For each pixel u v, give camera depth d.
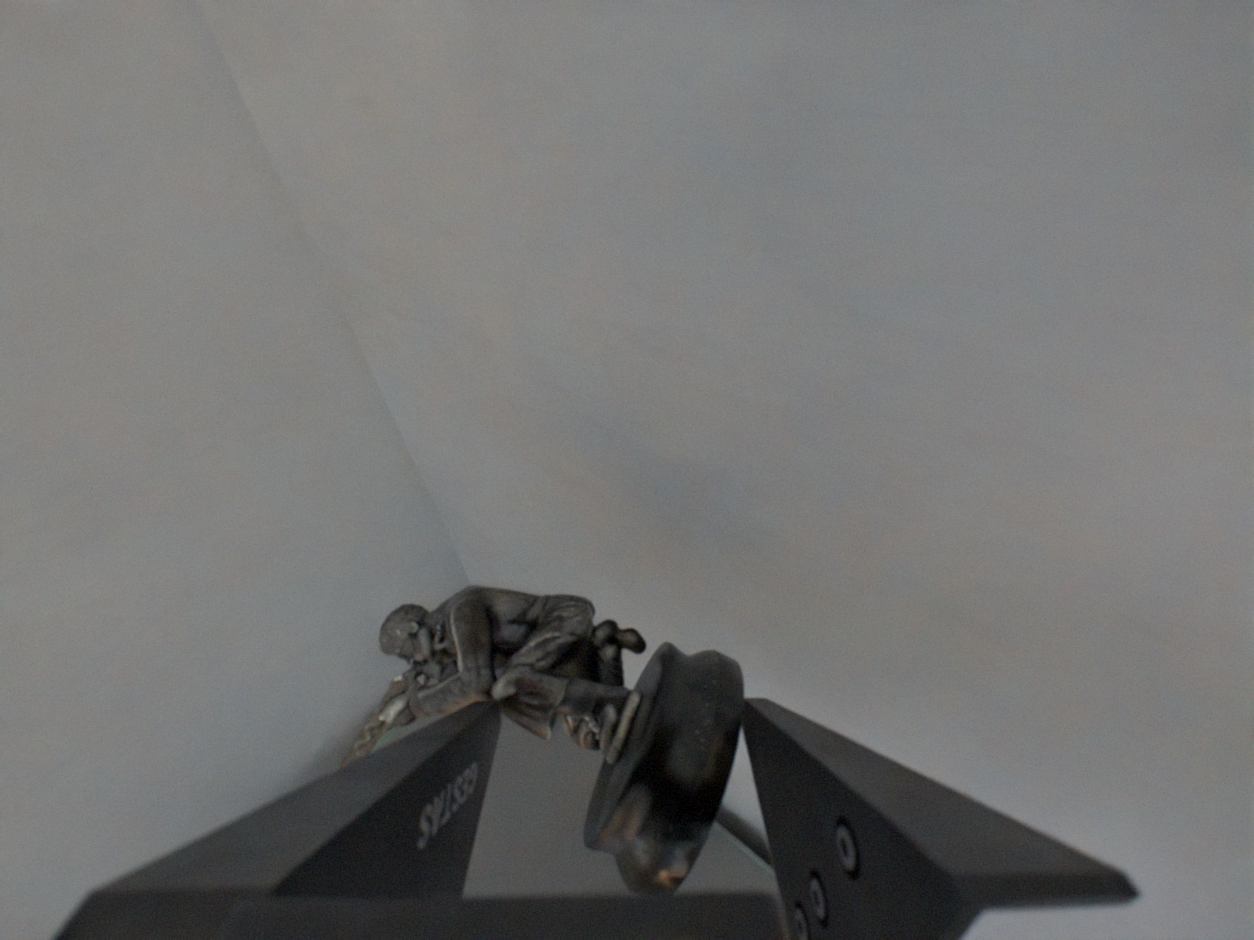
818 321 0.121
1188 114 0.070
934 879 0.056
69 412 0.232
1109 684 0.127
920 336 0.108
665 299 0.146
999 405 0.106
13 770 0.269
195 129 0.228
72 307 0.220
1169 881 0.151
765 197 0.112
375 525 0.386
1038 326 0.094
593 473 0.228
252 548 0.321
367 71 0.171
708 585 0.221
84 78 0.199
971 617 0.142
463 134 0.160
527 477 0.275
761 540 0.180
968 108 0.084
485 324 0.215
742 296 0.130
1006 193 0.087
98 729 0.293
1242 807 0.123
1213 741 0.118
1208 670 0.110
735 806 0.372
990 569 0.129
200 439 0.276
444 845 0.101
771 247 0.118
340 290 0.292
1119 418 0.095
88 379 0.233
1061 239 0.086
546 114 0.136
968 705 0.162
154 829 0.344
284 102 0.215
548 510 0.283
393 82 0.166
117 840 0.327
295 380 0.302
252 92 0.228
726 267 0.128
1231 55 0.065
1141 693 0.123
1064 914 0.193
